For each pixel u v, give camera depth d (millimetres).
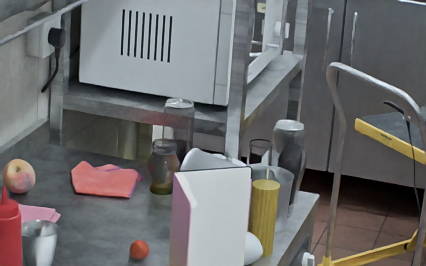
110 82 2499
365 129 3401
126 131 3030
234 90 2340
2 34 2212
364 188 4525
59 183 2277
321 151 4225
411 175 4141
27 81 2367
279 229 2125
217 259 1933
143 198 2237
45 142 2461
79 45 2609
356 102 4119
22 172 2176
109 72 2492
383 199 4429
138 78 2474
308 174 4629
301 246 2225
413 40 3974
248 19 2280
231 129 2371
